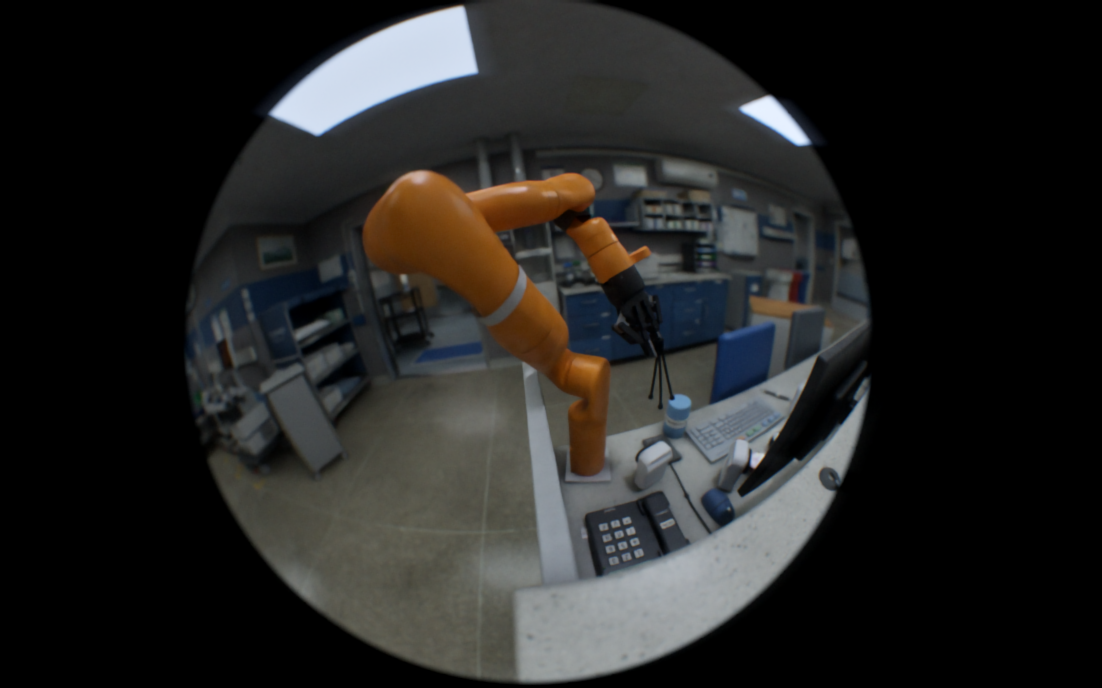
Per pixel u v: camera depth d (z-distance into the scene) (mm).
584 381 454
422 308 4314
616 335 2369
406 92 878
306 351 2156
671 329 2386
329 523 951
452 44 564
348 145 1201
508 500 1236
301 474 1320
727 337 661
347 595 524
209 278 1041
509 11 384
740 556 81
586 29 512
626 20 389
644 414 1743
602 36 555
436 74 790
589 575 317
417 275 5964
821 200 2014
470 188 2247
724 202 2323
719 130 1376
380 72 597
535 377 471
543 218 326
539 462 271
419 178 151
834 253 2233
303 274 2202
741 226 2443
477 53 685
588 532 414
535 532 1013
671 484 474
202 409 1160
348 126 965
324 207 2073
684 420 584
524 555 889
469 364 3168
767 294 2858
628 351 2441
